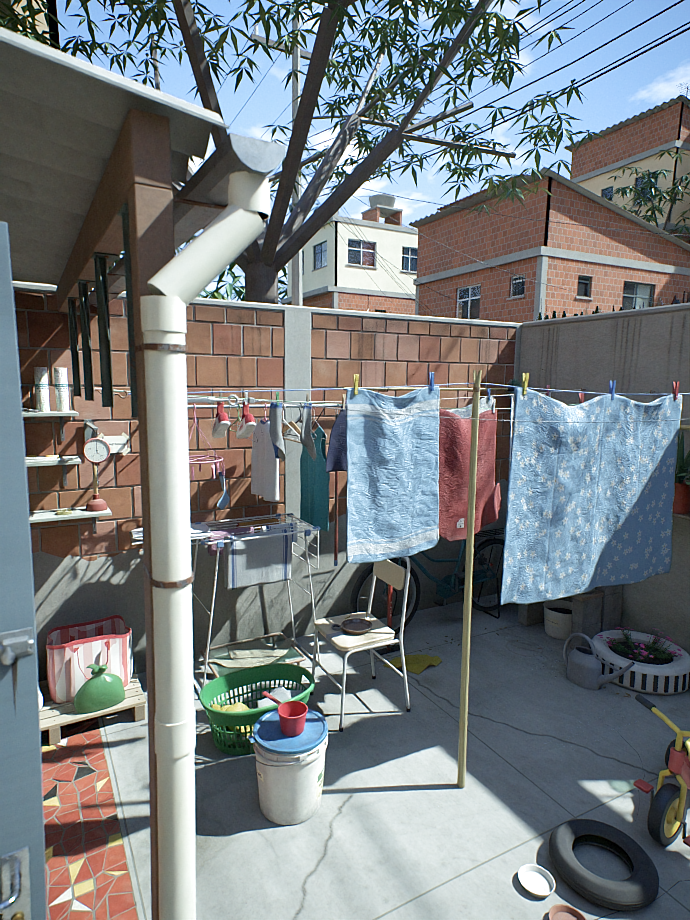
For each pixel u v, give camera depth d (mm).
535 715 3281
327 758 2883
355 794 2642
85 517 3209
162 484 1090
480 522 3301
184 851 1205
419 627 4404
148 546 1169
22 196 1697
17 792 984
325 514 3658
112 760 2868
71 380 3297
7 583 934
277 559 3529
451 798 2628
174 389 1074
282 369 3901
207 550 3801
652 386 3906
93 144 1285
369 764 2844
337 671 3730
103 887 2176
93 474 3292
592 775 2803
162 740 1162
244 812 2531
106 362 1760
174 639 1135
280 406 3191
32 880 1015
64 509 3255
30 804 996
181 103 1100
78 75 1073
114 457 3465
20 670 961
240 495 3866
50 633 3318
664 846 2403
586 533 2902
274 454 3462
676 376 3764
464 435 3120
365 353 4192
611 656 3641
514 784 2725
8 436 909
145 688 3512
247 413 3106
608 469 2933
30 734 981
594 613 4046
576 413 2767
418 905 2108
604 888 2107
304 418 3249
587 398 4350
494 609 4690
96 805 2574
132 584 3598
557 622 4227
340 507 4254
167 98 1086
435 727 3147
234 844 2363
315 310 3953
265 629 4079
